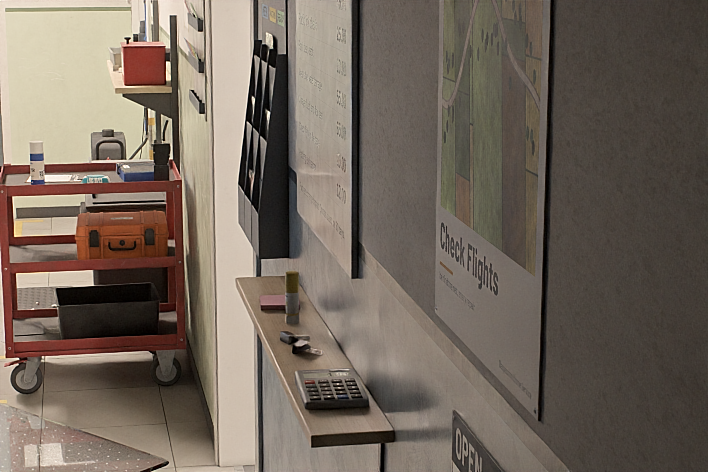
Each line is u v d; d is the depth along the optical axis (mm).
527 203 1454
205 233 5171
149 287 6083
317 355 2501
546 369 1424
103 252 5725
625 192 1202
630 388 1207
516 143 1483
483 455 1650
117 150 8475
